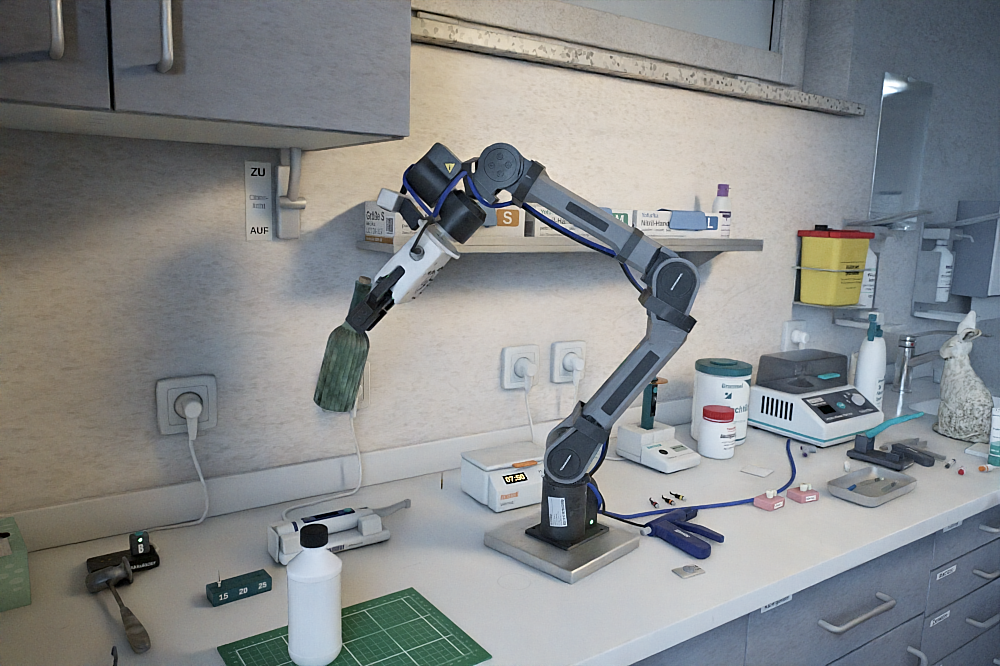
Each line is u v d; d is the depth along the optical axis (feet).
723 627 3.195
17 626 2.729
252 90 2.553
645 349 3.269
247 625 2.783
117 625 2.756
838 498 4.249
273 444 3.908
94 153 3.248
